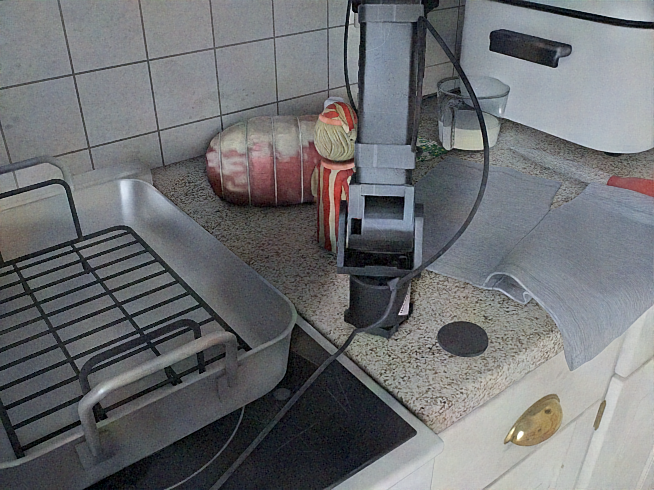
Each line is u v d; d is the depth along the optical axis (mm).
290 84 1053
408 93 546
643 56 862
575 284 660
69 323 586
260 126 813
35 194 823
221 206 854
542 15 949
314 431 504
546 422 683
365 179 572
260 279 568
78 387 545
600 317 648
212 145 811
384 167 563
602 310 651
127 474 468
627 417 973
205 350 587
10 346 557
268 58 1006
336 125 665
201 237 650
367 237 584
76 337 567
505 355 590
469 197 857
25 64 790
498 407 634
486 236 770
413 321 636
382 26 532
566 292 646
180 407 467
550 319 636
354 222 637
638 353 846
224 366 470
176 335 572
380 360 586
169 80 920
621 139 930
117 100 885
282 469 472
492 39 1001
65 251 735
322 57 1069
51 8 781
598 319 647
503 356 589
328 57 1077
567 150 1013
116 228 743
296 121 833
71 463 424
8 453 481
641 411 994
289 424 510
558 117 985
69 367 567
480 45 1064
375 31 534
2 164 825
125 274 697
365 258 613
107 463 448
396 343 607
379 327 612
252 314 597
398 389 553
